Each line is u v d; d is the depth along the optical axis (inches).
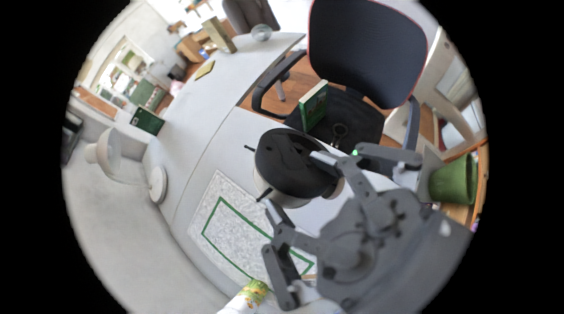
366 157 3.47
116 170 8.57
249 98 55.86
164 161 19.45
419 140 24.27
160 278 6.61
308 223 10.99
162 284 6.03
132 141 20.45
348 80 18.91
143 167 22.64
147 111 18.24
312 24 11.82
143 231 10.80
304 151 6.79
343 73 17.79
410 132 9.58
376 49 10.09
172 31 55.64
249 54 21.16
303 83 50.50
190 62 96.24
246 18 23.53
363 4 5.21
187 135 18.88
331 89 23.50
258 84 16.84
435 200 11.71
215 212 13.60
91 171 6.45
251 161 14.21
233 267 11.20
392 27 5.38
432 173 13.92
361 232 2.17
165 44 65.50
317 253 2.32
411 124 9.70
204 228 13.42
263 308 8.68
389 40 7.37
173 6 28.06
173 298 5.24
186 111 21.21
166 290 5.64
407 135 9.77
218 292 10.21
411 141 9.34
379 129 19.01
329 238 2.60
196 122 19.02
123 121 20.44
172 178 17.51
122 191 12.35
